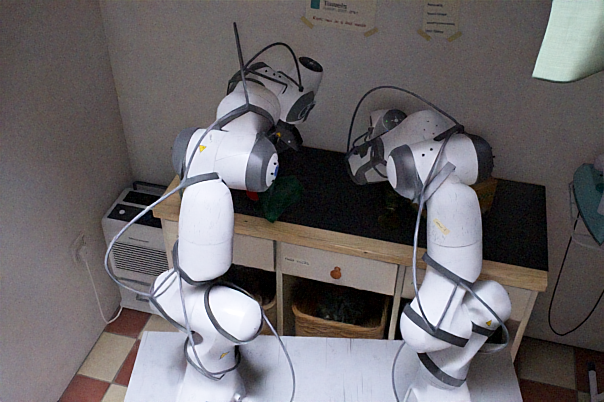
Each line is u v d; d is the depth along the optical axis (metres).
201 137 1.216
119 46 2.203
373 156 1.555
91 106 2.183
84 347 2.426
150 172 2.533
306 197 2.035
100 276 2.452
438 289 1.317
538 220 1.972
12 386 2.017
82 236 2.248
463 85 1.976
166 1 2.054
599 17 0.646
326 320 2.150
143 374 1.659
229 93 1.468
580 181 1.850
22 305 1.994
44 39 1.871
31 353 2.087
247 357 1.706
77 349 2.377
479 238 1.285
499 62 1.903
